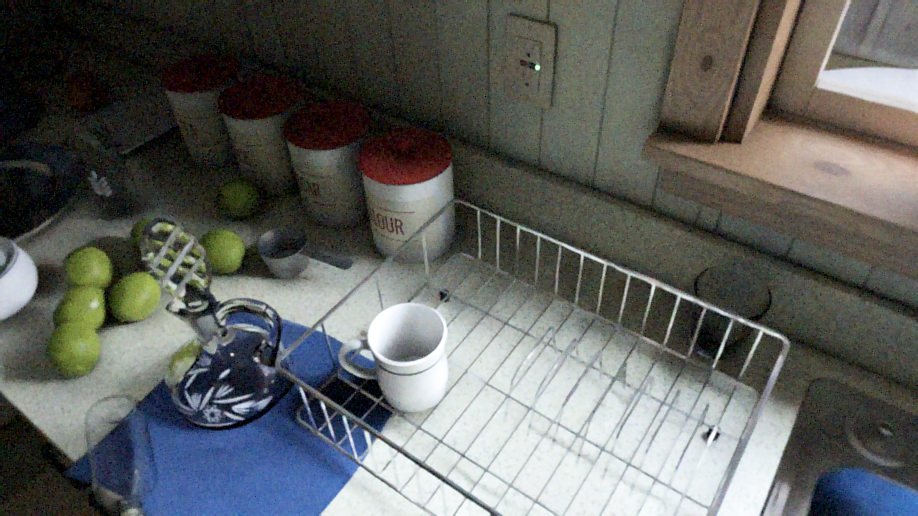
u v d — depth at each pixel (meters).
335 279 0.909
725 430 0.717
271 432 0.736
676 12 0.669
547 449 0.709
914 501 0.663
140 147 1.168
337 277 0.912
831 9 0.667
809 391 0.745
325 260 0.875
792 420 0.723
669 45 0.695
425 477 0.690
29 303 0.897
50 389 0.791
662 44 0.699
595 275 0.896
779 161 0.687
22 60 1.436
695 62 0.669
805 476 0.673
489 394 0.762
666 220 0.823
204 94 1.019
